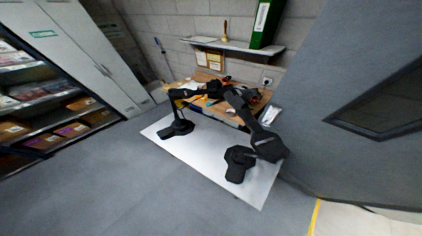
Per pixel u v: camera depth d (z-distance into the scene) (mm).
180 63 1673
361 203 867
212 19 978
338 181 799
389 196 627
